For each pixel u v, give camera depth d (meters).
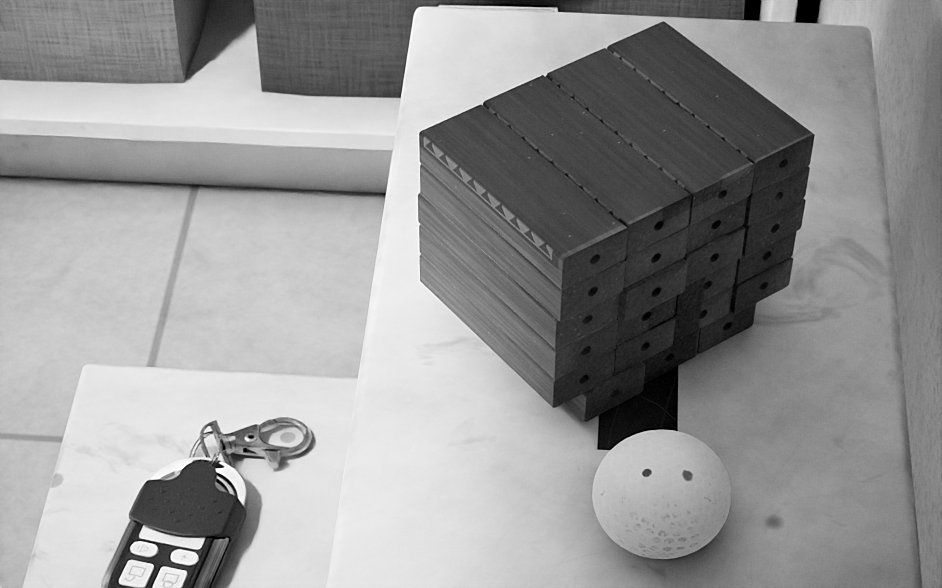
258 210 1.509
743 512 0.689
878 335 0.745
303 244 1.484
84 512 1.003
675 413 0.719
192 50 1.462
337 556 0.678
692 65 0.711
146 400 1.053
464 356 0.739
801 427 0.715
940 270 0.823
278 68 1.422
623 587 0.668
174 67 1.437
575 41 0.863
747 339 0.744
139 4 1.396
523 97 0.699
